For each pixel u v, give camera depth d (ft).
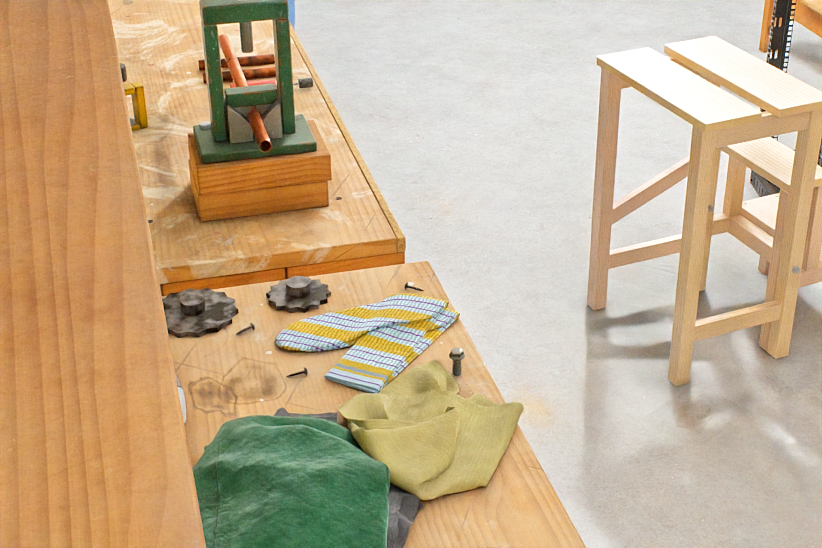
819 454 8.897
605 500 8.506
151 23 7.904
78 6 2.795
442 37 16.139
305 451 3.942
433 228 11.797
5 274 1.801
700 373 9.750
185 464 1.433
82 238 1.889
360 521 3.721
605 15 16.765
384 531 3.701
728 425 9.190
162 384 1.566
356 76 15.046
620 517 8.360
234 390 4.440
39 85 2.405
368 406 4.259
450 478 3.974
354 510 3.742
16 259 1.838
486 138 13.495
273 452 3.925
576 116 13.959
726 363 9.861
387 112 14.121
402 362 4.544
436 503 3.917
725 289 10.802
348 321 4.765
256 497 3.782
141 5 8.199
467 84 14.790
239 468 3.874
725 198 10.529
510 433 4.158
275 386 4.457
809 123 8.977
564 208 12.105
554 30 16.304
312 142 5.644
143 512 1.365
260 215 5.702
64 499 1.385
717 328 9.541
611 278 10.982
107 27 2.677
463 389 4.427
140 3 8.233
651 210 12.047
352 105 14.302
